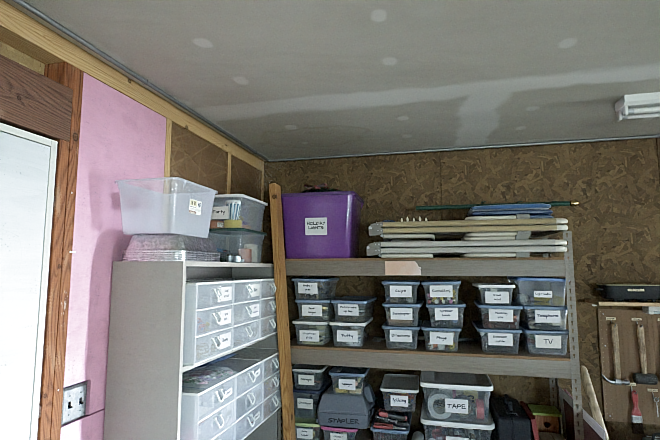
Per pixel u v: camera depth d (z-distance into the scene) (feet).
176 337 5.054
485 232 6.989
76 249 4.865
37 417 4.338
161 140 6.433
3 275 4.037
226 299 6.011
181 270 5.130
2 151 4.059
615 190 8.407
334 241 8.173
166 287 5.155
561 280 7.127
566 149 8.698
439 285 7.548
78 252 4.891
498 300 7.445
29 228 4.307
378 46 4.963
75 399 4.810
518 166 8.883
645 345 7.949
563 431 8.009
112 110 5.468
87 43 4.802
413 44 4.918
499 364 7.120
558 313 7.139
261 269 8.288
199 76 5.737
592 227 8.436
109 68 5.432
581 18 4.407
